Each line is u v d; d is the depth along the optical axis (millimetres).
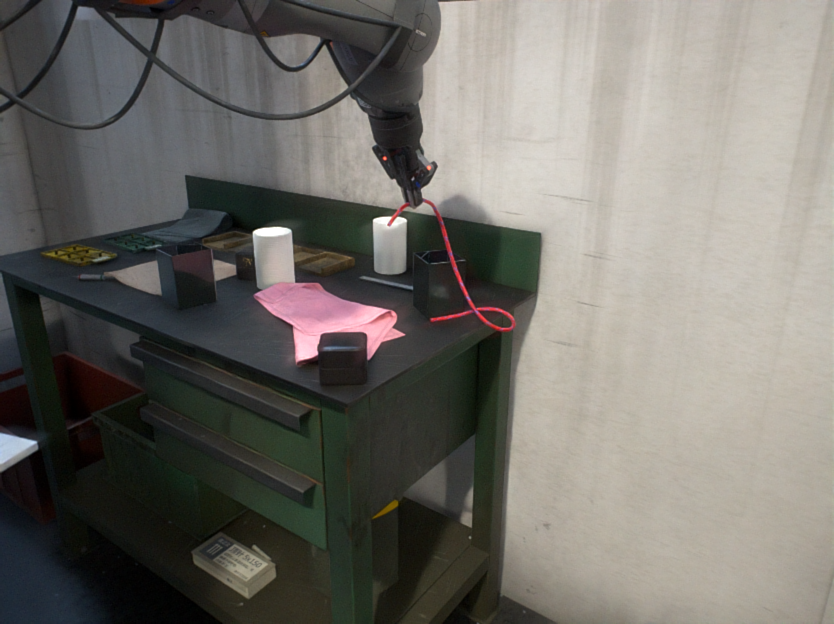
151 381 1226
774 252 1043
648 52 1069
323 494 1009
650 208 1137
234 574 1355
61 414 1627
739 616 1256
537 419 1403
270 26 718
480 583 1504
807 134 973
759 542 1191
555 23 1144
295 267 1416
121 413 1688
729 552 1231
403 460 1176
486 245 1327
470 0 1353
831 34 924
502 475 1425
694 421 1198
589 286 1245
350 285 1326
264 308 1201
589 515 1394
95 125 694
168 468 1499
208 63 1699
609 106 1129
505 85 1231
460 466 1575
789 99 974
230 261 1479
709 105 1038
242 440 1099
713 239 1091
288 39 1516
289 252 1283
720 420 1170
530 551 1519
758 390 1117
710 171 1064
